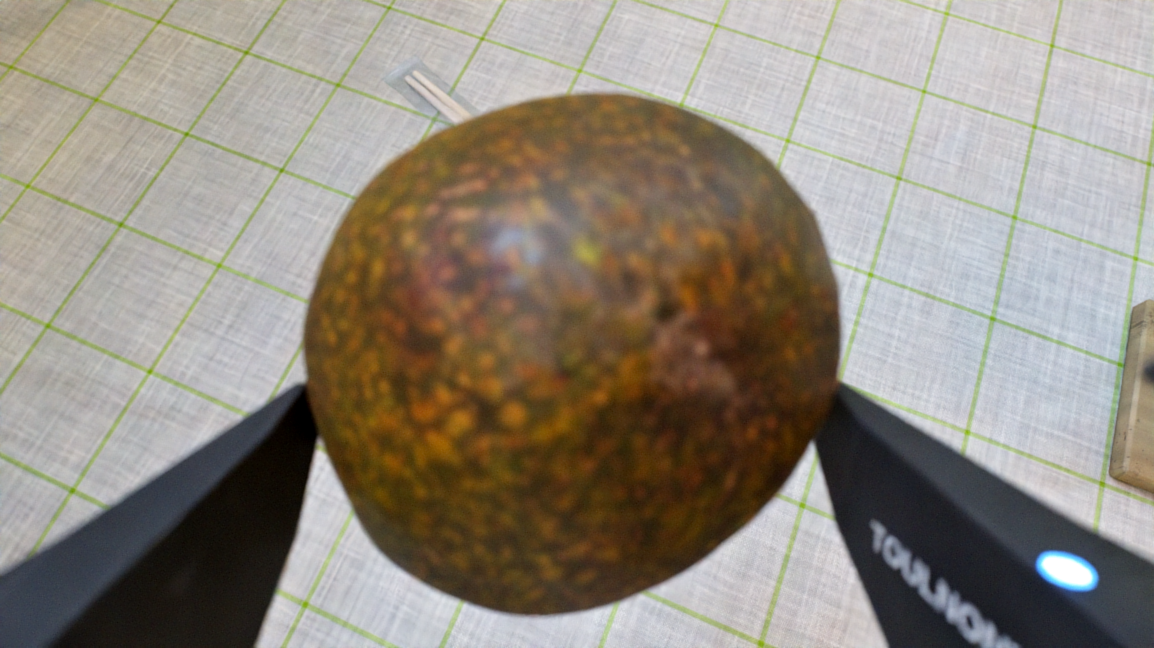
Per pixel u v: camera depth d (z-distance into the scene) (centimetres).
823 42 40.6
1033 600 6.5
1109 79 39.5
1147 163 37.5
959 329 34.2
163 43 41.0
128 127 38.9
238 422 9.2
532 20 41.3
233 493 8.2
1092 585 6.2
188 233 36.5
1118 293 34.8
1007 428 32.5
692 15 41.4
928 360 33.7
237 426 9.1
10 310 35.0
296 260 35.8
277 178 37.6
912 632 8.4
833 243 35.9
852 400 9.7
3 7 42.1
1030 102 39.0
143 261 35.9
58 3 42.2
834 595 30.0
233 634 8.4
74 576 6.4
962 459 8.3
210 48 40.8
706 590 30.1
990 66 39.9
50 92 39.8
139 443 32.5
